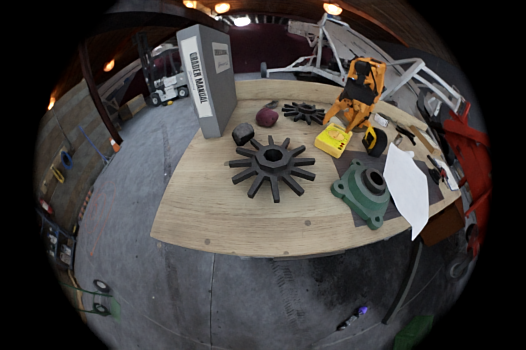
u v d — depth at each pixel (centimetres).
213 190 23.6
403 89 109.1
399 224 16.5
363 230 17.4
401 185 22.0
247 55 680.7
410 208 17.9
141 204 118.8
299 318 57.5
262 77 476.4
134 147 203.9
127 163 171.3
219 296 70.4
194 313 57.6
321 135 29.3
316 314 57.7
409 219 16.4
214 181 24.9
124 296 45.0
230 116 41.5
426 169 25.2
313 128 35.9
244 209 21.2
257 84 46.7
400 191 21.0
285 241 17.8
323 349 32.0
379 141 24.0
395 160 27.7
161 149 183.7
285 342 43.4
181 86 363.0
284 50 667.9
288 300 68.5
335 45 239.7
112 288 43.2
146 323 34.6
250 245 17.6
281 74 565.4
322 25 235.1
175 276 76.3
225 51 27.3
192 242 17.6
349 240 16.8
